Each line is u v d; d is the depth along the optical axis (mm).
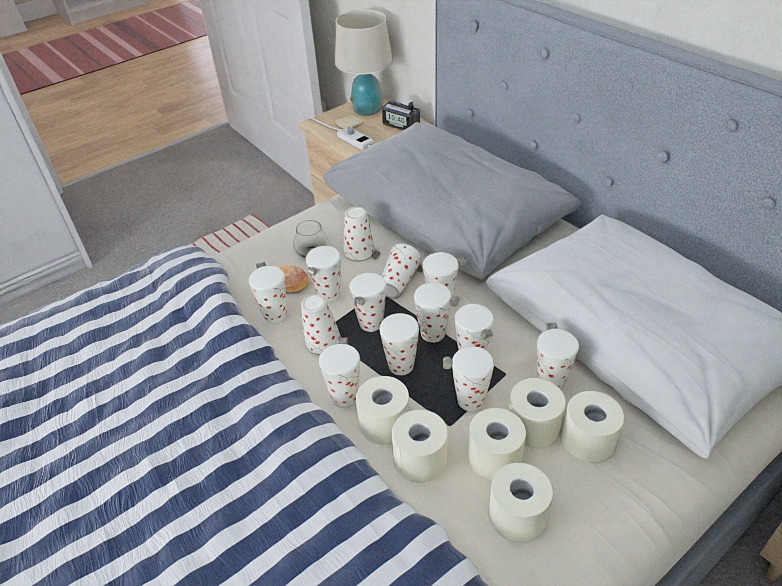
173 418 1434
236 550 1224
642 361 1404
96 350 1600
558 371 1468
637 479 1368
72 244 2775
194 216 3082
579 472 1387
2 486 1338
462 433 1467
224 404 1472
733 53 1547
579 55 1749
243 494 1308
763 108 1452
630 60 1645
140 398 1484
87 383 1524
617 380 1464
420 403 1529
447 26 2090
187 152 3493
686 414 1340
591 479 1374
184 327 1641
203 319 1644
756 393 1379
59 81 4137
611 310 1489
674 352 1397
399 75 2553
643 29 1690
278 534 1245
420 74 2452
